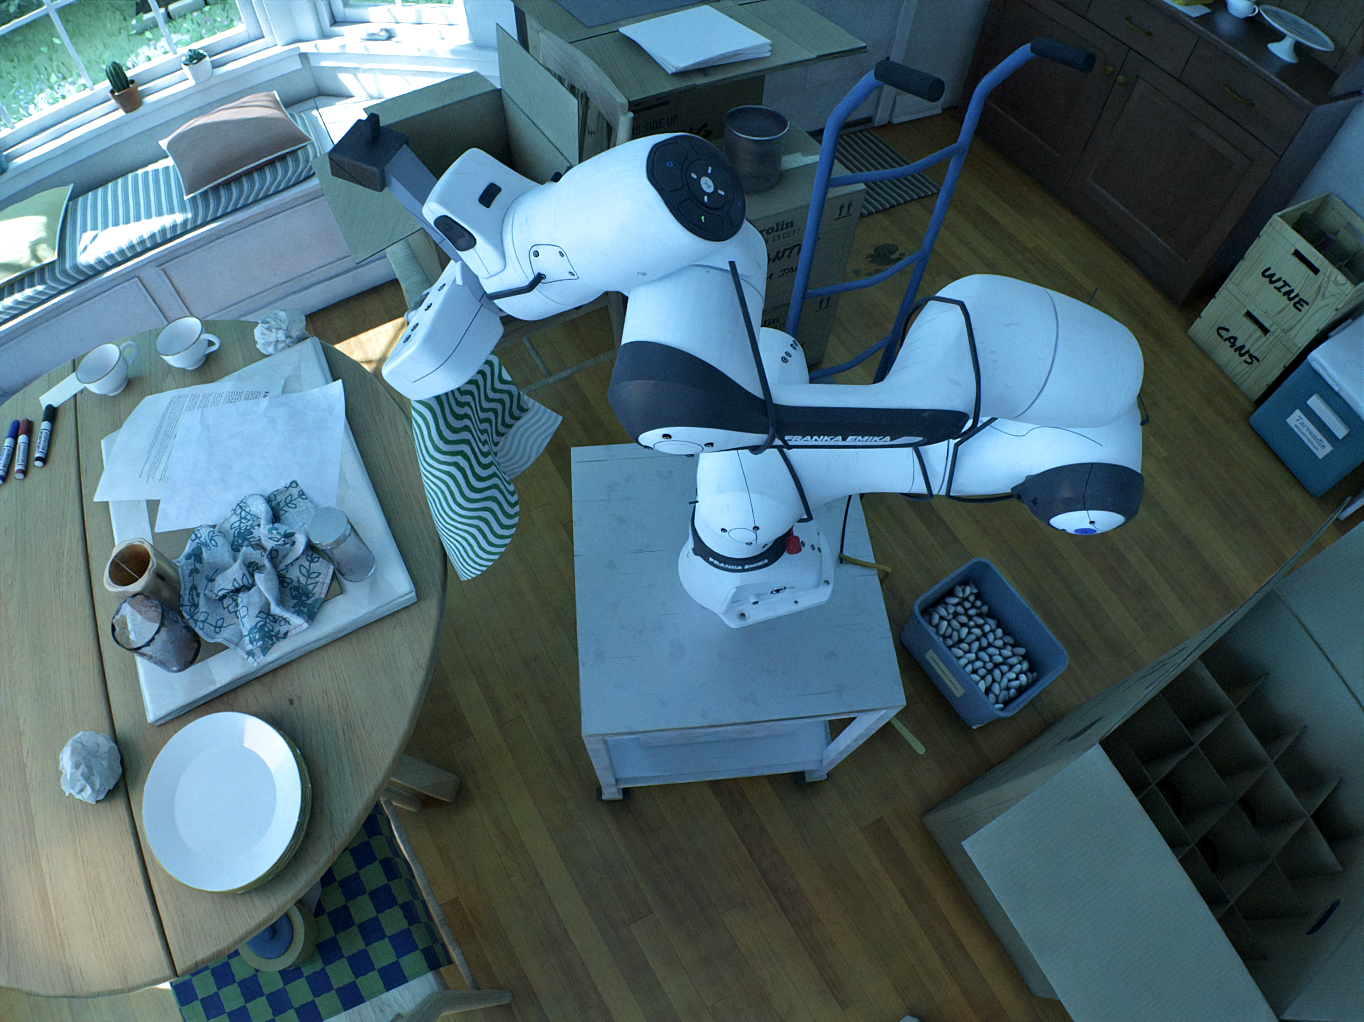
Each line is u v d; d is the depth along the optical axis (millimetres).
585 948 1374
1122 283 2323
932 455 703
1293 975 743
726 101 1752
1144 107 2025
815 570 1010
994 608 1652
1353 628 868
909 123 2752
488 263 484
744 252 469
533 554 1799
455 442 745
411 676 870
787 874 1447
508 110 1524
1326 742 957
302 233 1982
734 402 471
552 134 1362
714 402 467
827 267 1746
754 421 483
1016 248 2384
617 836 1485
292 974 948
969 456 695
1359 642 863
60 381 1106
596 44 1459
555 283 477
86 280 1697
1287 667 995
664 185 397
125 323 1873
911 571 1783
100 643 879
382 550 927
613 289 473
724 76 1391
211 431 1013
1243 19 1785
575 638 1697
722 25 1460
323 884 1016
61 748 805
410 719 846
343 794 799
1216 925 746
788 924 1398
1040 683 1495
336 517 823
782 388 491
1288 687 1003
